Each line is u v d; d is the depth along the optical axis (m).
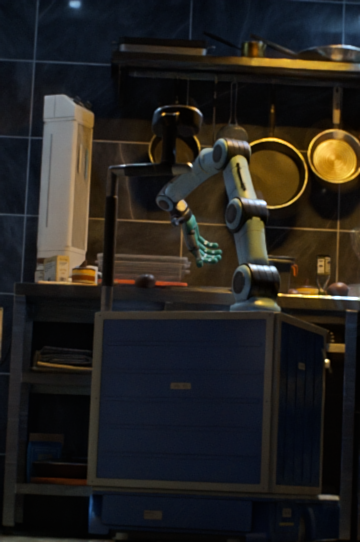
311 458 4.763
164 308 5.743
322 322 5.630
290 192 6.193
